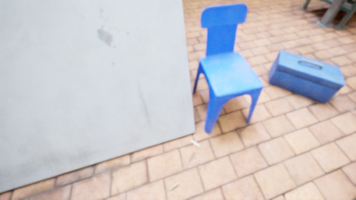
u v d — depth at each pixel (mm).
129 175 751
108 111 730
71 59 641
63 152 721
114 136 766
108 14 638
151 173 757
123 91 726
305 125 927
